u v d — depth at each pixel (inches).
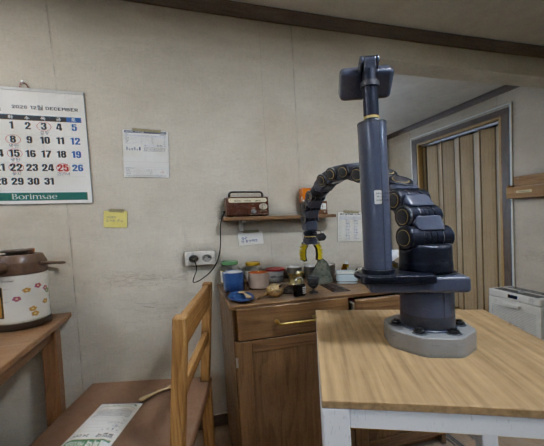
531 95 83.09
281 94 54.83
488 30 61.53
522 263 88.04
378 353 23.22
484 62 66.37
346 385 18.96
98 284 48.11
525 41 66.15
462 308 111.63
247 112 53.34
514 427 16.52
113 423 33.49
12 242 44.95
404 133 129.87
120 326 49.15
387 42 60.07
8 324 38.25
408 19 56.92
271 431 39.98
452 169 112.77
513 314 78.73
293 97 55.43
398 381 19.23
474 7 54.62
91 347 48.15
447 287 22.55
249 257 54.30
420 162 123.61
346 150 58.53
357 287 46.37
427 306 23.24
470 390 18.07
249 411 38.87
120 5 47.65
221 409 53.88
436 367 20.83
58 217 46.37
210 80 51.52
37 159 45.20
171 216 50.65
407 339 23.18
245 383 38.61
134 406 36.61
